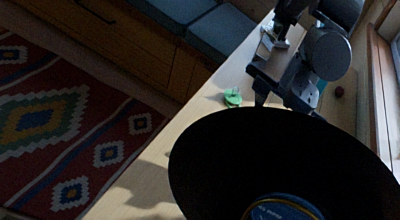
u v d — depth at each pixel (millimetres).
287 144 255
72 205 997
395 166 612
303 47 442
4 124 1014
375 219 308
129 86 1432
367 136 813
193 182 309
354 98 1066
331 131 239
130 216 380
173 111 1508
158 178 434
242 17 1608
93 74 1349
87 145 1143
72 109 1190
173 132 499
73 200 1008
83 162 1099
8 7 1285
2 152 964
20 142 1012
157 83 1435
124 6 1208
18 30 1251
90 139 1164
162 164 451
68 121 1153
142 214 391
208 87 620
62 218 956
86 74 1319
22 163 980
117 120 1283
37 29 1309
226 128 252
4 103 1052
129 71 1476
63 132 1117
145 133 1330
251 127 248
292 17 849
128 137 1268
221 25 1423
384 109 771
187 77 1402
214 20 1413
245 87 700
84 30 1304
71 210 986
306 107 394
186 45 1286
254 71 452
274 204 315
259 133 251
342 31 410
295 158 265
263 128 247
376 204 292
